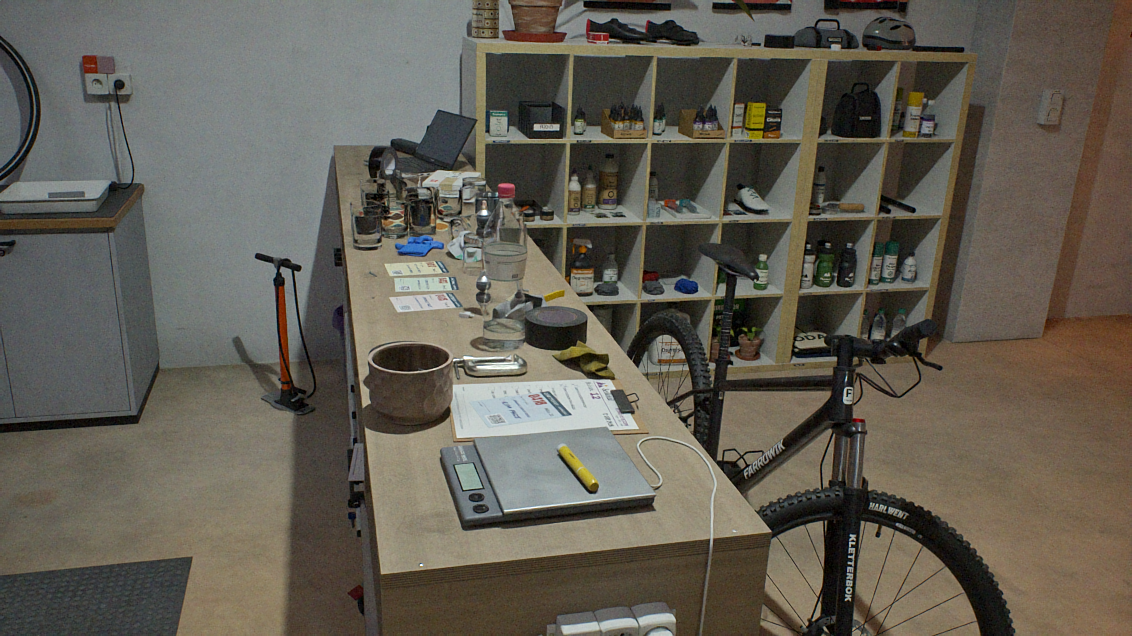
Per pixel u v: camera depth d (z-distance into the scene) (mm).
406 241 2619
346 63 4030
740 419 3967
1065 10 4445
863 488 2005
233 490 3276
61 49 3758
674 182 4567
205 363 4317
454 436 1501
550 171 4172
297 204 4178
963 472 3592
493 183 4356
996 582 2029
